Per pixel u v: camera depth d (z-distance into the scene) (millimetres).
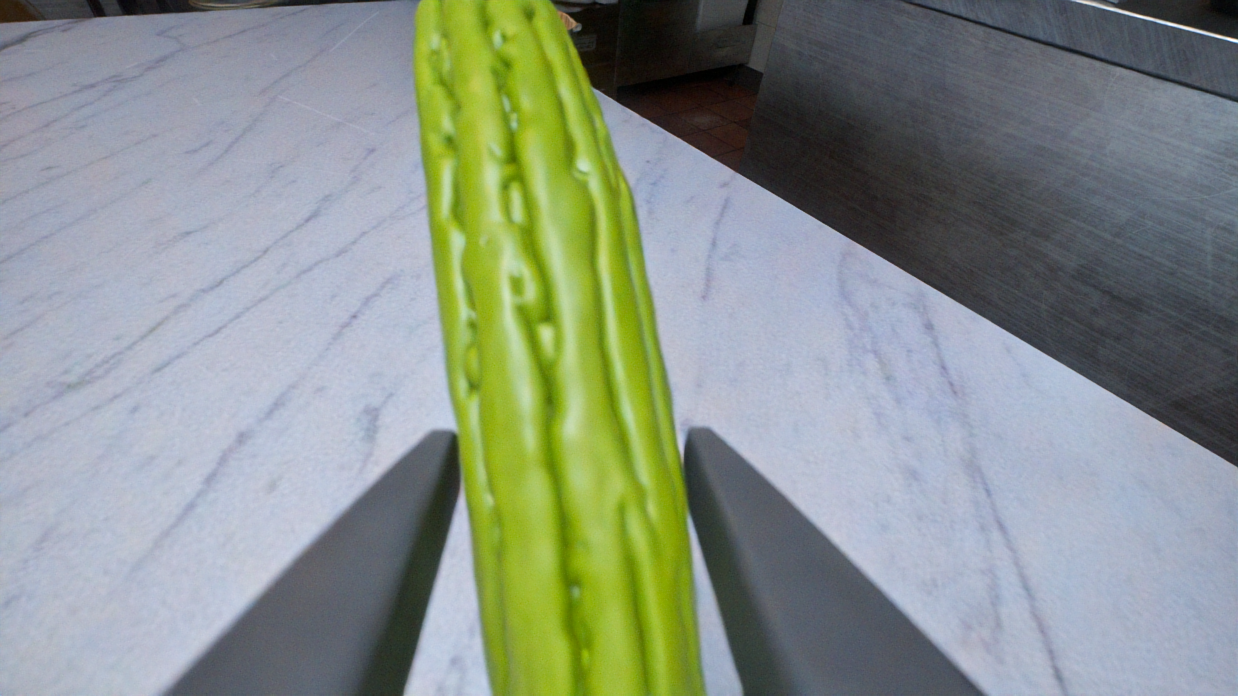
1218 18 453
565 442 76
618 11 2006
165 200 433
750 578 64
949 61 541
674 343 377
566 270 81
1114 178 482
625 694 71
